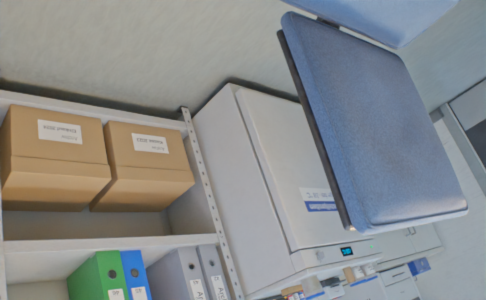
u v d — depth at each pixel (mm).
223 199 1580
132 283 1170
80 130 1323
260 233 1424
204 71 1564
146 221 1688
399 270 2057
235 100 1592
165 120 1607
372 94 753
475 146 2477
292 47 699
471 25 1853
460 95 2573
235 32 1422
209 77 1609
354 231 1589
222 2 1274
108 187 1381
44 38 1155
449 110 2619
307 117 686
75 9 1105
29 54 1188
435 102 2573
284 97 1929
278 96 1904
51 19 1104
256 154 1496
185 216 1677
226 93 1629
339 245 1464
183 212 1689
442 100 2581
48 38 1161
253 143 1495
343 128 635
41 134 1207
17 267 1058
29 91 1330
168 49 1389
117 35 1252
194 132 1684
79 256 1133
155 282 1437
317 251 1355
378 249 1646
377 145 680
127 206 1553
